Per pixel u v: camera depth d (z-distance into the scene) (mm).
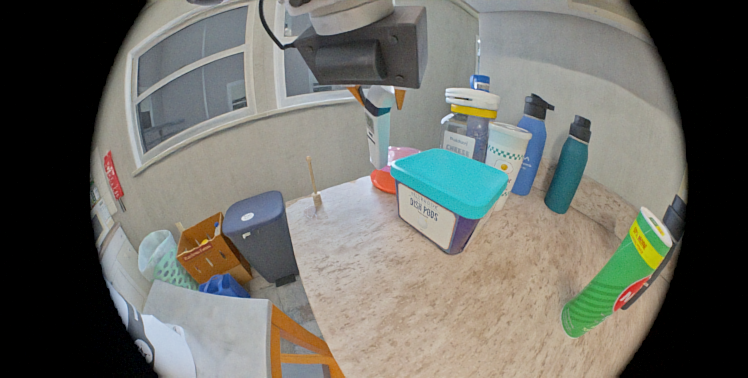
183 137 570
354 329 147
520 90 396
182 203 645
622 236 135
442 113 1835
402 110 1522
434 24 1262
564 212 283
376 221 317
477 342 121
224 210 916
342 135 1303
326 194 397
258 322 160
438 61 1498
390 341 136
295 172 1194
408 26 79
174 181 564
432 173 253
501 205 321
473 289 186
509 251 232
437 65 1514
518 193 377
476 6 327
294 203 362
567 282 144
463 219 195
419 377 96
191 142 607
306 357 449
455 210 194
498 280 190
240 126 822
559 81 271
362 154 1479
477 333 131
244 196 999
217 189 840
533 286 164
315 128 1156
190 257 520
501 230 278
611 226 177
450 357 112
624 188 148
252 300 190
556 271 170
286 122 1013
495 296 169
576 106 252
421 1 1063
